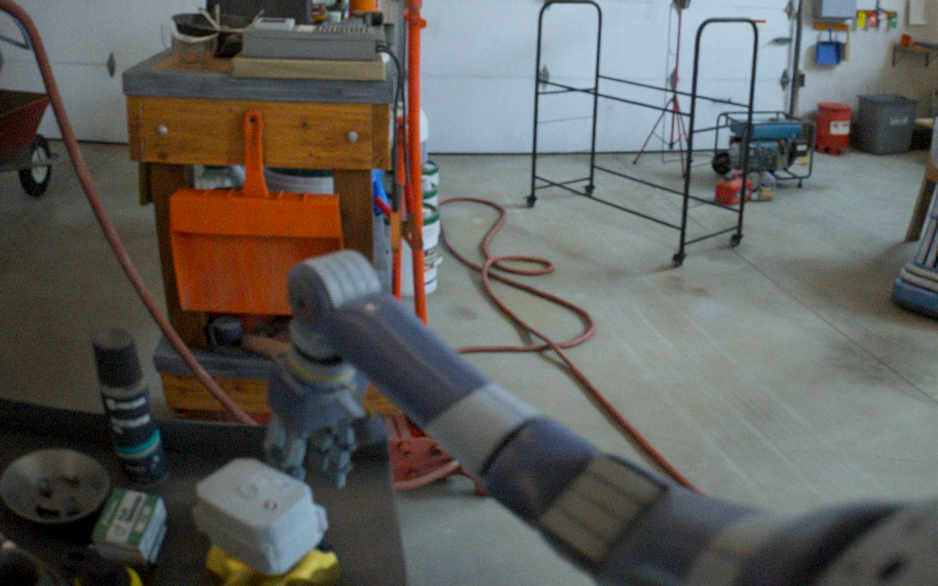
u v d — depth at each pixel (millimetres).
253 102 1491
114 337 700
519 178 5365
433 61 5726
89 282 2760
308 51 1514
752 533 292
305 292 574
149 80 1404
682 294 3558
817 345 3046
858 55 7027
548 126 6069
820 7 6723
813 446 2282
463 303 3268
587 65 6124
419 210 1933
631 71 6249
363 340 548
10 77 4576
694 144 6496
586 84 6137
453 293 3362
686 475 2117
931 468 2107
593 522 424
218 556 555
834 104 6675
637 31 6232
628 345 3003
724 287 3664
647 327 3182
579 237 4267
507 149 5978
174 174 1474
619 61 6208
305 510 556
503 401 523
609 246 4157
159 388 2132
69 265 2866
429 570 1575
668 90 4572
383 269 2171
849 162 6363
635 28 6224
